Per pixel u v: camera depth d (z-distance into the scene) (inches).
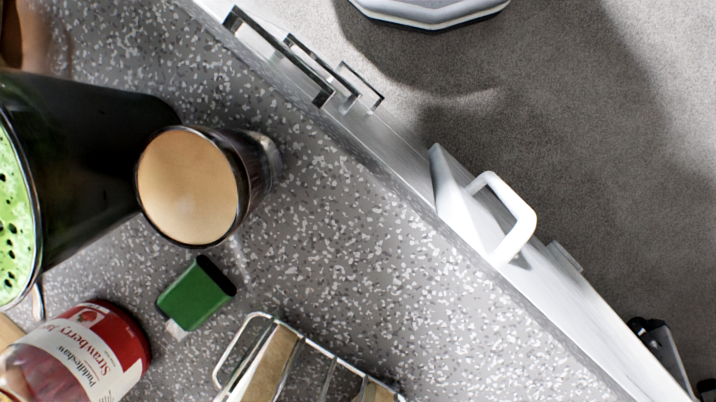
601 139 38.46
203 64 7.04
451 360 8.12
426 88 39.90
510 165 40.85
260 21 21.38
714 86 34.95
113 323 8.52
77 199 4.50
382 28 38.76
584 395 7.90
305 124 7.09
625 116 37.37
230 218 5.27
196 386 9.61
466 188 20.84
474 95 39.34
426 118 40.82
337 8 38.80
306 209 7.58
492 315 7.65
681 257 40.58
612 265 42.20
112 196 5.26
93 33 7.18
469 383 8.23
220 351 9.07
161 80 7.26
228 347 8.50
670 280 41.57
